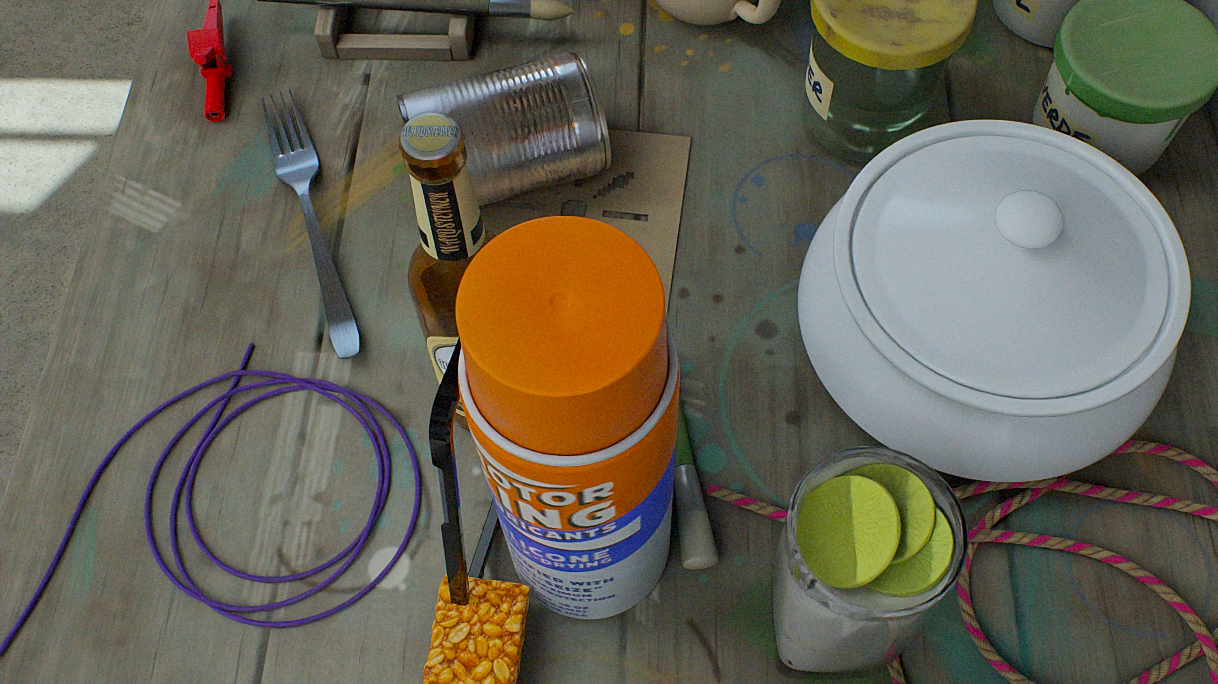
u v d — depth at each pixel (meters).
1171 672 0.556
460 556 0.513
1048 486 0.591
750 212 0.691
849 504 0.452
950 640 0.565
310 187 0.708
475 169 0.642
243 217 0.699
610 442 0.398
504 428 0.396
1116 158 0.672
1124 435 0.569
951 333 0.549
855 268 0.574
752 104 0.731
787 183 0.701
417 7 0.737
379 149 0.721
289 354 0.652
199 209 0.702
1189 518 0.593
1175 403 0.624
